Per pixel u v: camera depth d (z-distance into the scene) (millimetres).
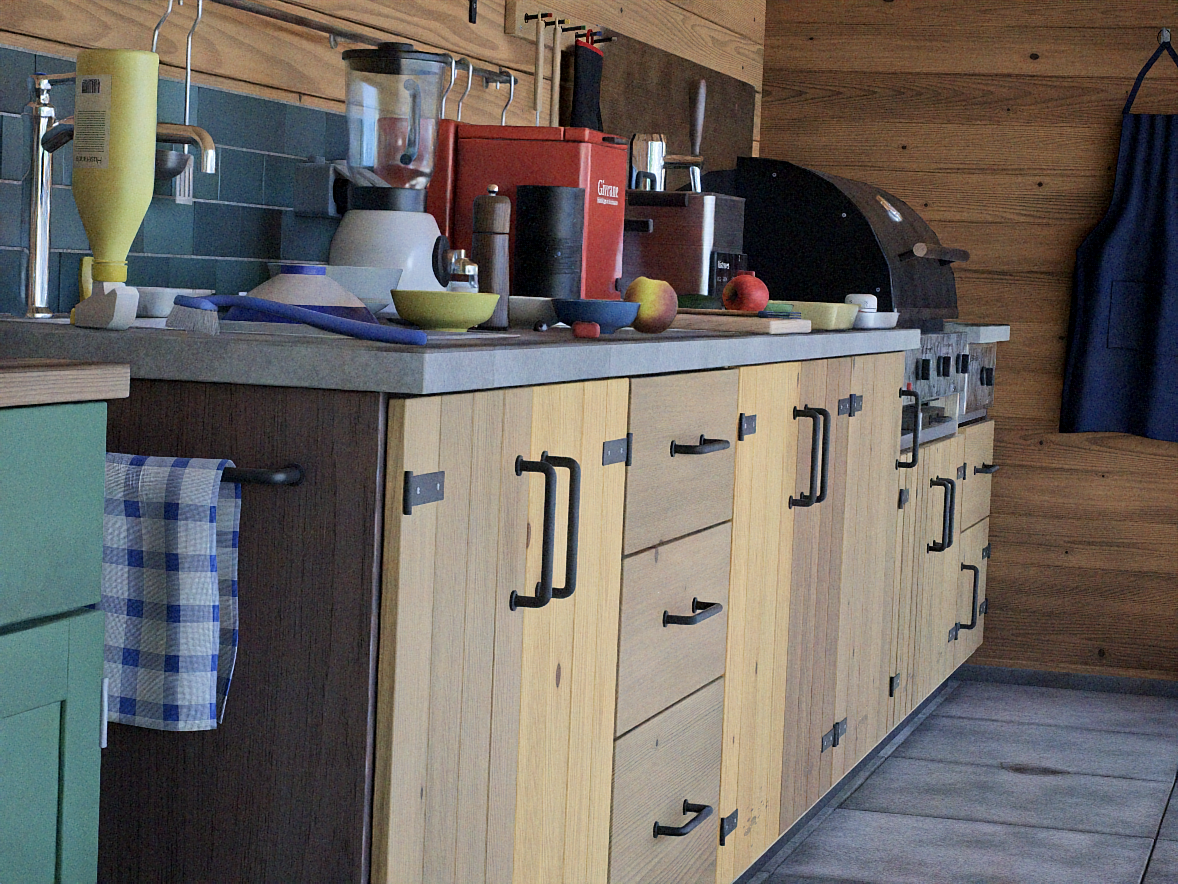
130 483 2354
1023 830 4879
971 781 5348
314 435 2371
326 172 3754
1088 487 6638
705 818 3455
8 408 2072
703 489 3517
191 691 2345
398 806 2402
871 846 4681
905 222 5684
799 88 6789
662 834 3357
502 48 4700
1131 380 6572
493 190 3234
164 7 3349
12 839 2119
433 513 2449
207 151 2808
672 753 3433
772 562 3996
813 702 4395
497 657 2668
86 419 2198
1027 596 6693
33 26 3018
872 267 5164
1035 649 6694
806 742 4357
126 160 2469
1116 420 6583
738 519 3744
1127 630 6629
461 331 3076
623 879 3221
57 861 2195
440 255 3592
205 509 2334
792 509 4124
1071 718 6207
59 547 2164
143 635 2360
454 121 3942
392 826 2389
